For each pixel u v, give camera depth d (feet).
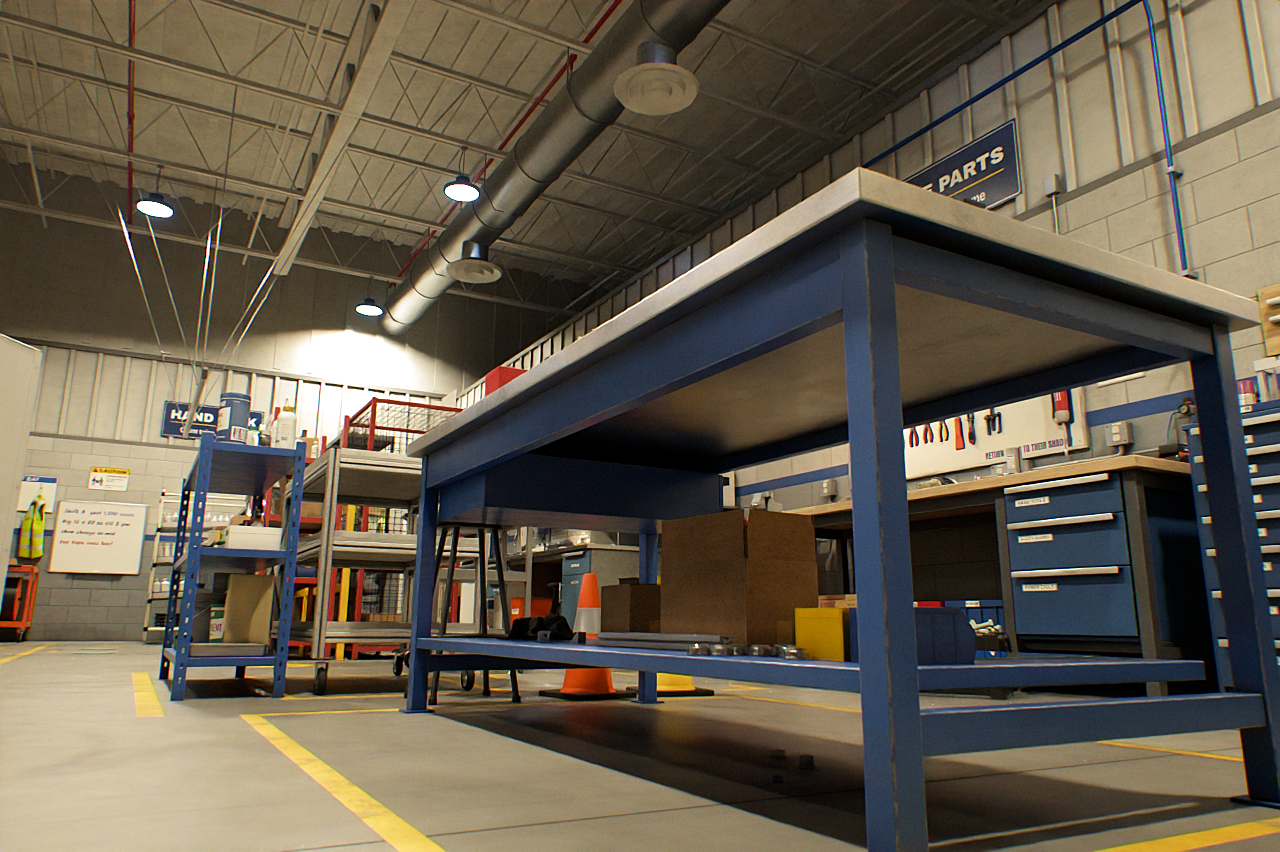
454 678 14.060
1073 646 11.470
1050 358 5.789
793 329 4.167
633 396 5.476
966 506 13.073
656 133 33.553
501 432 7.461
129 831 3.775
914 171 18.187
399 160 35.308
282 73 30.184
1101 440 13.830
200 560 11.102
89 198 37.417
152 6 27.039
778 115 27.671
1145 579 10.609
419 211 40.125
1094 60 14.827
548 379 6.401
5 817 4.018
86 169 36.906
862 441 3.649
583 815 4.170
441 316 44.087
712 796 4.658
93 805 4.292
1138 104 14.045
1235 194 12.499
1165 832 3.934
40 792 4.599
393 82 30.745
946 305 4.848
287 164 36.090
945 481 14.735
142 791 4.650
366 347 42.059
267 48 26.938
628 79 21.018
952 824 4.053
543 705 9.650
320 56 29.364
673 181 37.455
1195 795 4.810
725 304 4.693
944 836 3.821
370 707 9.250
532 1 26.477
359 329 42.056
